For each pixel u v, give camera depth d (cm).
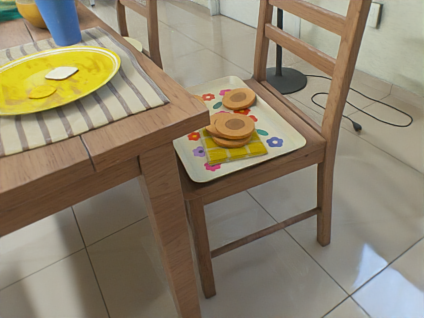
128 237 122.0
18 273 114.0
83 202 137.9
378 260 106.7
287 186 135.4
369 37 182.4
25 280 111.6
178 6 353.5
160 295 103.5
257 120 96.0
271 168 85.0
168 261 66.5
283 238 116.1
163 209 59.2
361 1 69.5
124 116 48.5
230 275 106.9
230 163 82.4
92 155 42.3
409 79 171.0
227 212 127.4
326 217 104.0
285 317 95.3
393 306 95.1
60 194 48.9
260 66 113.1
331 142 87.5
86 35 78.1
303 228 118.7
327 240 111.0
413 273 102.3
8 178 40.0
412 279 100.8
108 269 112.3
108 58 62.8
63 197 49.3
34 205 47.5
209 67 229.6
